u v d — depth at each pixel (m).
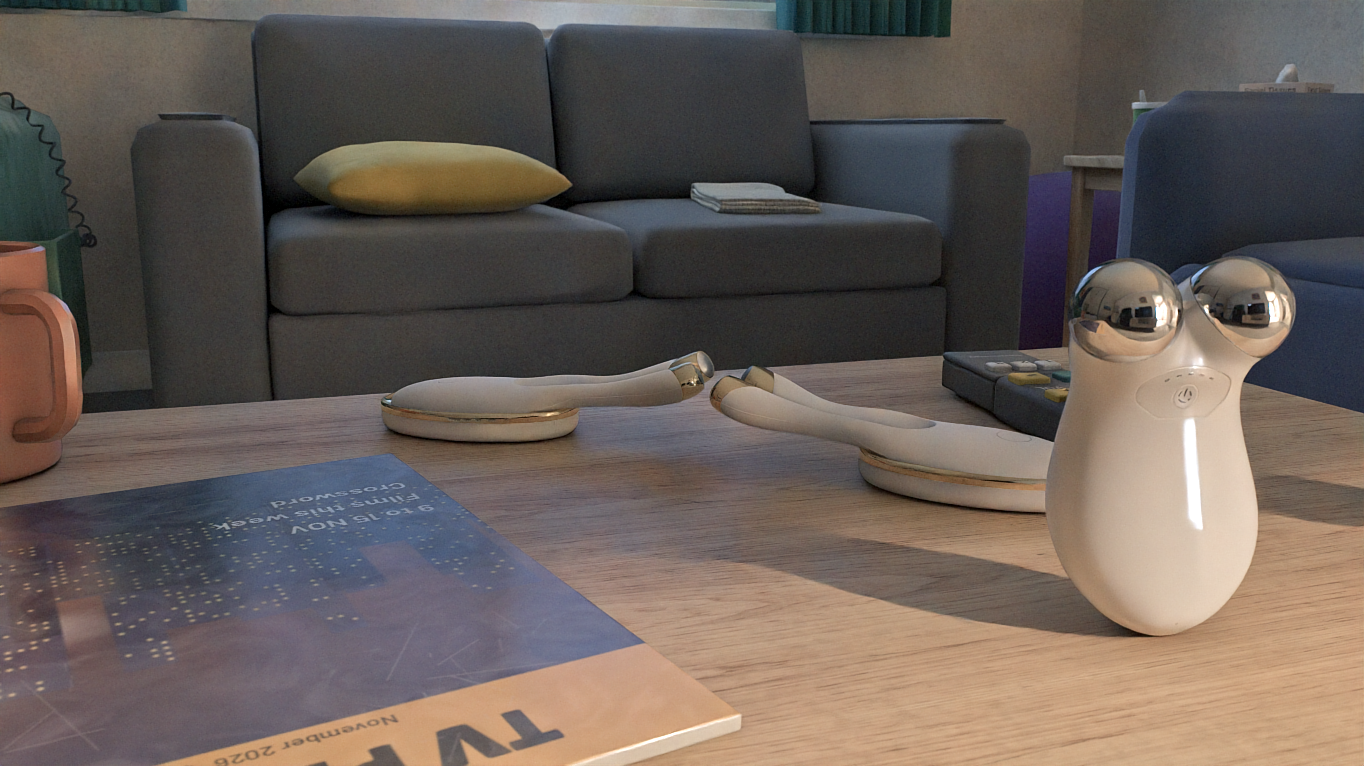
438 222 2.005
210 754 0.272
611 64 2.586
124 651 0.326
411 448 0.552
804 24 3.009
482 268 1.962
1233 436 0.344
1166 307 0.319
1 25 2.525
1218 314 0.328
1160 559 0.336
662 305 2.086
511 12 2.851
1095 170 2.158
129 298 2.714
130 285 2.709
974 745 0.287
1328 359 1.176
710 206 2.268
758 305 2.146
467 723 0.287
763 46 2.721
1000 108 3.365
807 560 0.410
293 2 2.688
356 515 0.441
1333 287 1.190
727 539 0.431
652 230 2.071
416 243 1.926
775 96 2.705
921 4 3.138
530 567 0.389
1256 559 0.412
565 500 0.476
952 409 0.632
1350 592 0.383
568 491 0.487
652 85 2.608
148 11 2.552
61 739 0.279
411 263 1.922
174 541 0.413
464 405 0.561
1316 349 1.190
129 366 2.726
